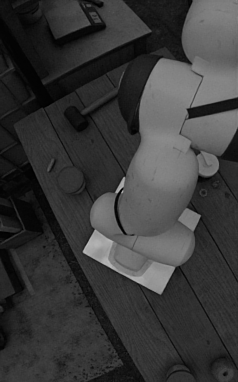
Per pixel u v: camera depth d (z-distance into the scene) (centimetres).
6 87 94.3
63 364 156.0
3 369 158.5
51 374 155.3
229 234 89.4
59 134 104.8
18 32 79.1
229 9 23.7
